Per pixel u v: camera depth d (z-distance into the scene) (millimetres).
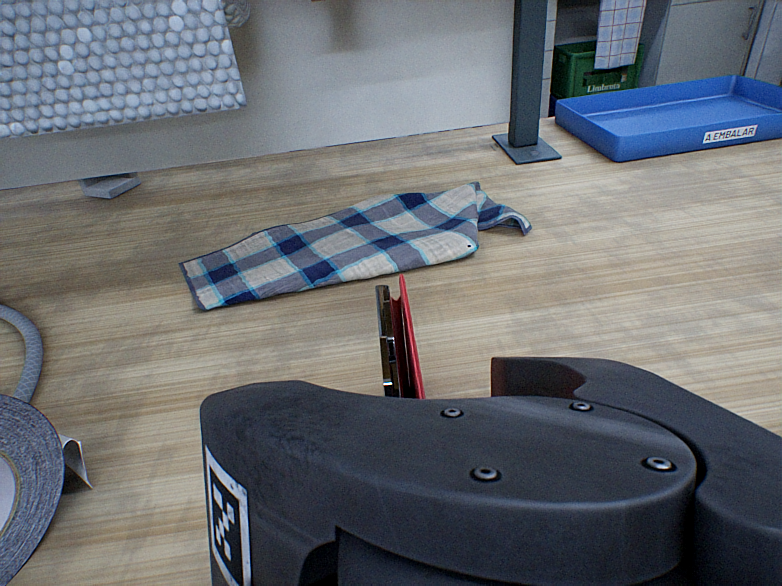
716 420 84
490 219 467
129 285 447
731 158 541
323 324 372
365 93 586
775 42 2698
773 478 64
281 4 528
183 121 583
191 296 422
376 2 536
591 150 600
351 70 571
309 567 85
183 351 363
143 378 343
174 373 344
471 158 617
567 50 2979
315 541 79
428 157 635
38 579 234
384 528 69
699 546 60
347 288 409
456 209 483
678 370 301
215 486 106
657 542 61
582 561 60
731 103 680
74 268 484
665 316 342
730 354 307
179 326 389
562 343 330
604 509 59
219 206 573
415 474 68
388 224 483
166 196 615
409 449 76
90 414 320
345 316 378
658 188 500
